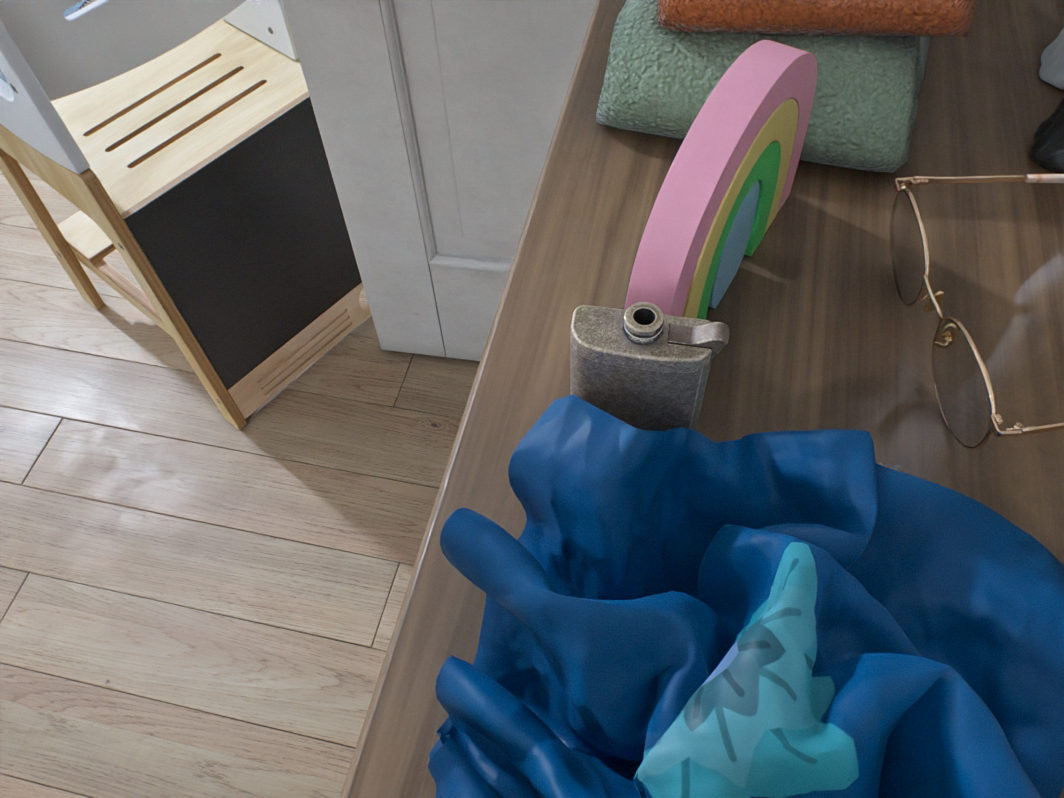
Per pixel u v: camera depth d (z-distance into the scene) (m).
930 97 0.483
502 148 1.085
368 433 1.397
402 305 1.370
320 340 1.460
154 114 1.226
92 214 1.104
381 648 1.198
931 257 0.416
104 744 1.140
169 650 1.208
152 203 1.111
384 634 1.209
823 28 0.432
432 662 0.315
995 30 0.515
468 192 1.155
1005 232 0.423
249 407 1.403
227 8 1.105
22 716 1.165
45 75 0.975
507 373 0.387
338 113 1.082
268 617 1.229
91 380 1.478
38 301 1.585
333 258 1.393
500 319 0.404
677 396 0.303
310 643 1.206
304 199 1.294
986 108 0.476
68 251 1.442
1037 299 0.399
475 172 1.125
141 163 1.168
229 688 1.175
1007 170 0.448
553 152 0.468
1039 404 0.367
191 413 1.432
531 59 0.975
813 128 0.434
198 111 1.226
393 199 1.186
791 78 0.337
